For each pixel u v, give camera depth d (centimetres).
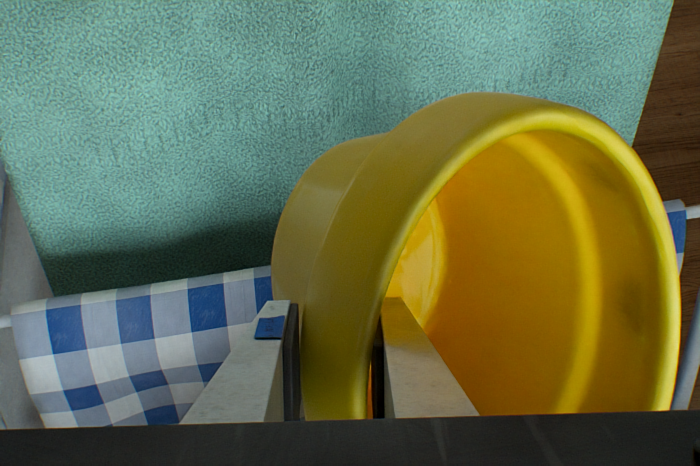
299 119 62.2
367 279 19.7
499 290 28.9
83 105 58.8
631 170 22.4
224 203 69.2
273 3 56.2
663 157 170.9
